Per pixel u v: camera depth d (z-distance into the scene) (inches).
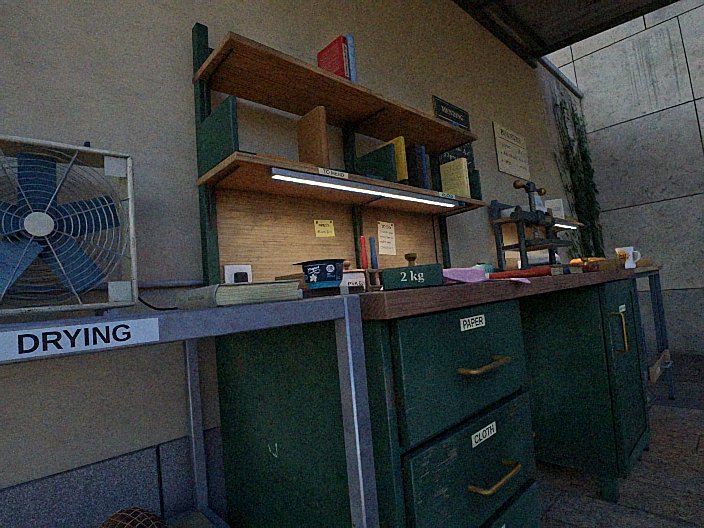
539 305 61.22
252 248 45.58
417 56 78.35
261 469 34.22
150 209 40.04
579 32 116.41
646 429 63.25
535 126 120.27
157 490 36.59
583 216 139.19
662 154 140.63
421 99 77.42
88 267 30.05
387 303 21.88
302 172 40.72
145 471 36.10
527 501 32.14
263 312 17.47
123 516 29.34
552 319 59.76
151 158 40.65
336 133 59.94
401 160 54.50
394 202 58.83
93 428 34.37
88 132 36.79
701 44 130.90
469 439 27.14
